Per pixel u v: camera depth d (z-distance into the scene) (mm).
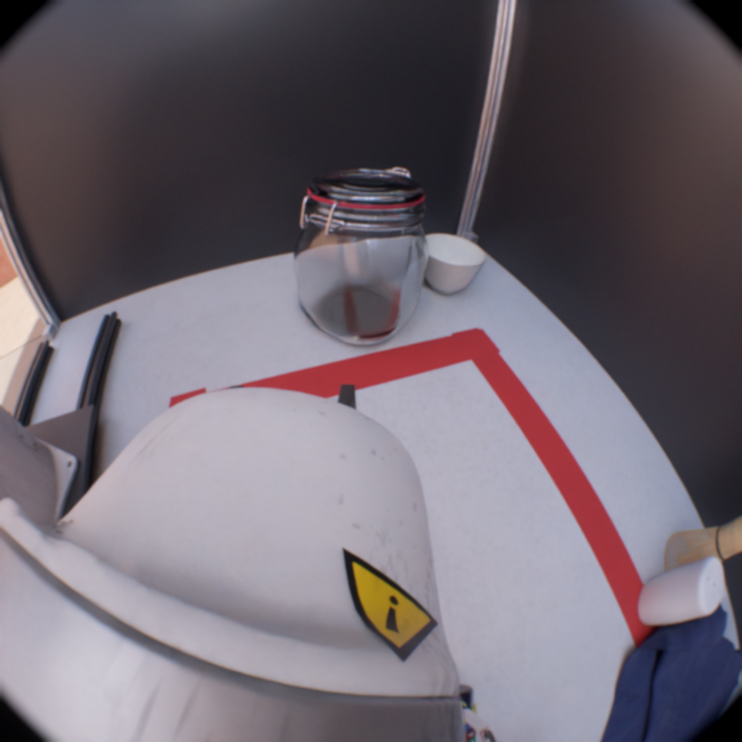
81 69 85
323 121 277
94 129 156
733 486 127
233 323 302
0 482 74
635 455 222
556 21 130
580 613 135
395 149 335
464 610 148
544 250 341
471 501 199
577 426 244
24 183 134
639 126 143
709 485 159
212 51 158
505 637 132
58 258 233
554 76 194
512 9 157
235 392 58
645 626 110
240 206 323
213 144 249
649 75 91
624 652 101
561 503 196
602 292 276
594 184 232
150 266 321
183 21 110
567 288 325
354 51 212
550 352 308
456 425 241
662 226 176
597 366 301
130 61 118
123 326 292
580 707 78
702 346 167
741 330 119
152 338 282
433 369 278
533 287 381
